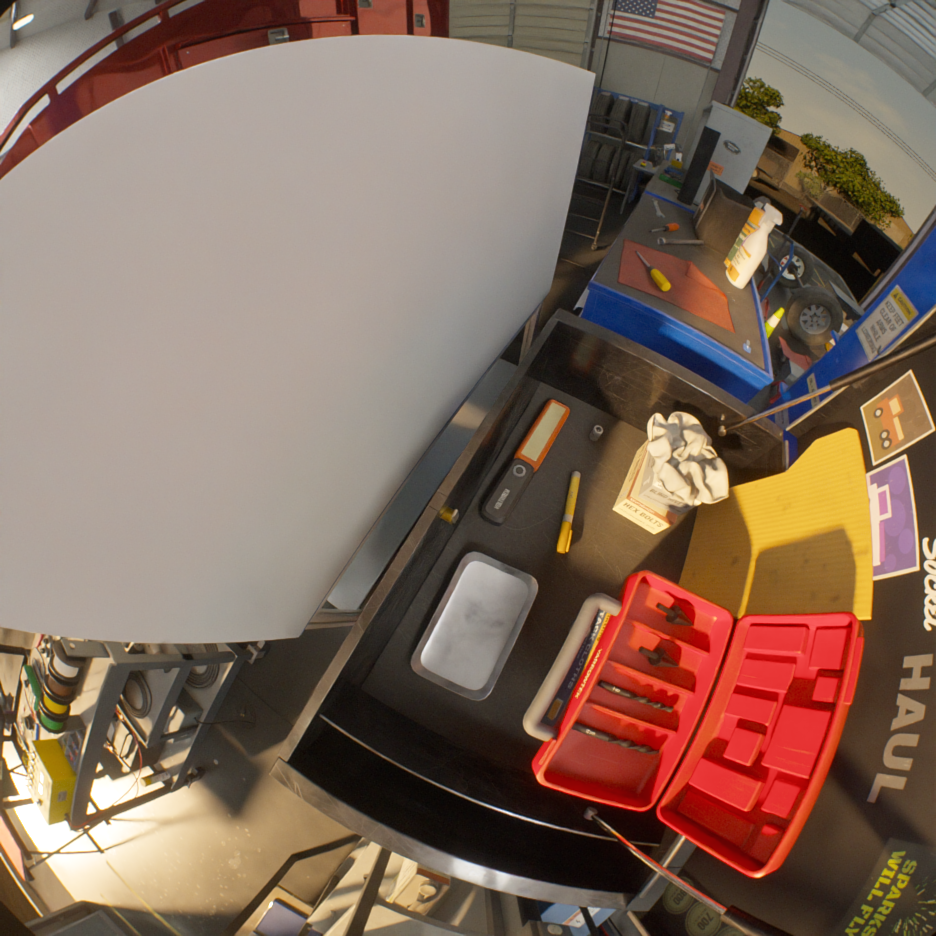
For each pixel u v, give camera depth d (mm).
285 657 1206
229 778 846
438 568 484
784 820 91
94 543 162
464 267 567
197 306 194
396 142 262
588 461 575
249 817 753
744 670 247
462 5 1920
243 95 107
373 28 829
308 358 355
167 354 188
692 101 2264
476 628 436
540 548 504
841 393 314
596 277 654
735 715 217
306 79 133
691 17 1131
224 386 261
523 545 505
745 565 374
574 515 530
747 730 189
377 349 474
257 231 206
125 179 81
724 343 592
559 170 665
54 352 93
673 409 524
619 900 136
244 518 363
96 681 382
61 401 110
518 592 462
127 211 97
